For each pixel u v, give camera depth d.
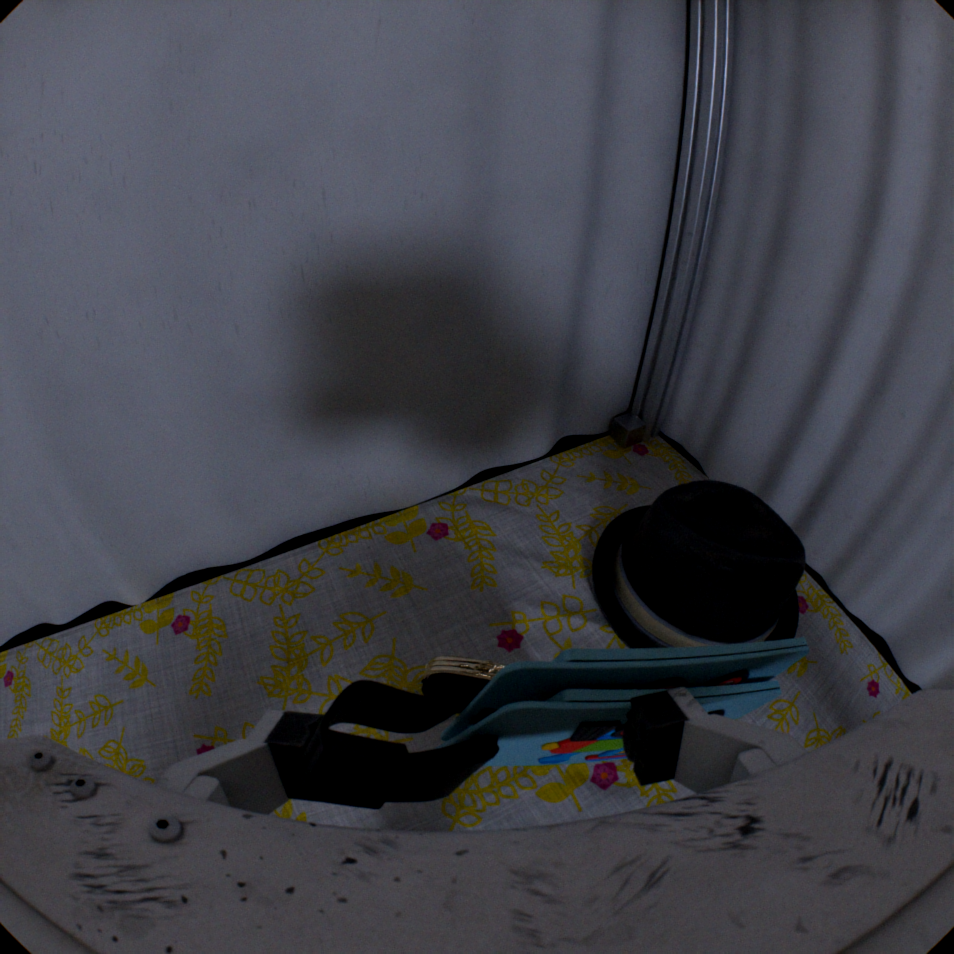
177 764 0.064
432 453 0.545
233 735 0.346
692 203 0.443
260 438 0.431
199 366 0.347
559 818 0.310
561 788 0.331
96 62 0.125
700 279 0.520
